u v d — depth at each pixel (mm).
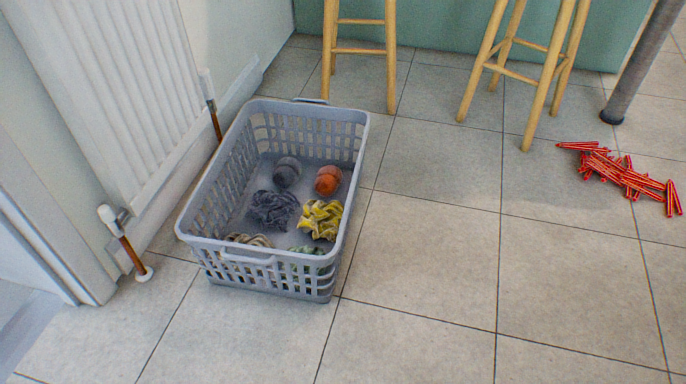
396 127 1345
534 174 1200
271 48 1592
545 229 1071
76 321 917
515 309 926
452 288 963
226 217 1109
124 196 856
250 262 782
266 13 1494
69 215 816
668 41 1698
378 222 1092
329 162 1205
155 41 852
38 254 815
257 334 896
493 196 1147
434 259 1015
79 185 827
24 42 619
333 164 1207
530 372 835
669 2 1072
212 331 901
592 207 1117
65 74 667
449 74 1542
